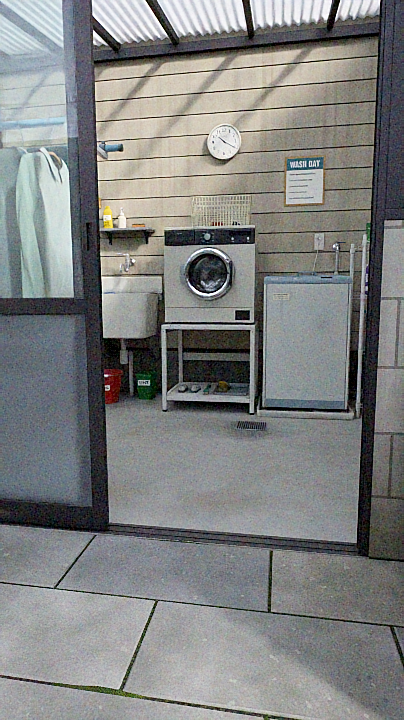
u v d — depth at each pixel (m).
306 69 3.363
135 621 1.150
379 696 0.930
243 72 3.440
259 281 3.621
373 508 1.404
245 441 2.582
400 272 1.302
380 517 1.404
